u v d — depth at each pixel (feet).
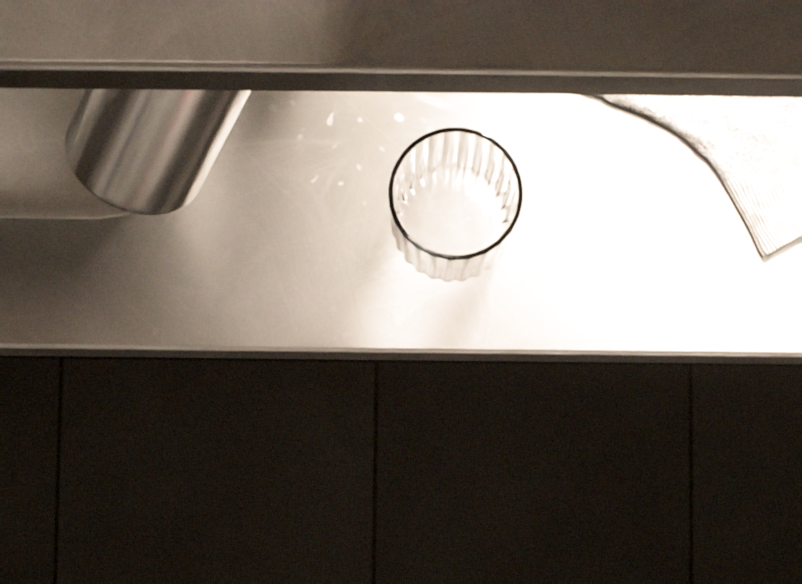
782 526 6.442
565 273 3.623
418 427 6.474
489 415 6.480
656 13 2.100
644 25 2.098
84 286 3.614
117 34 2.093
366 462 6.459
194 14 2.096
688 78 2.100
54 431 6.464
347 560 6.420
